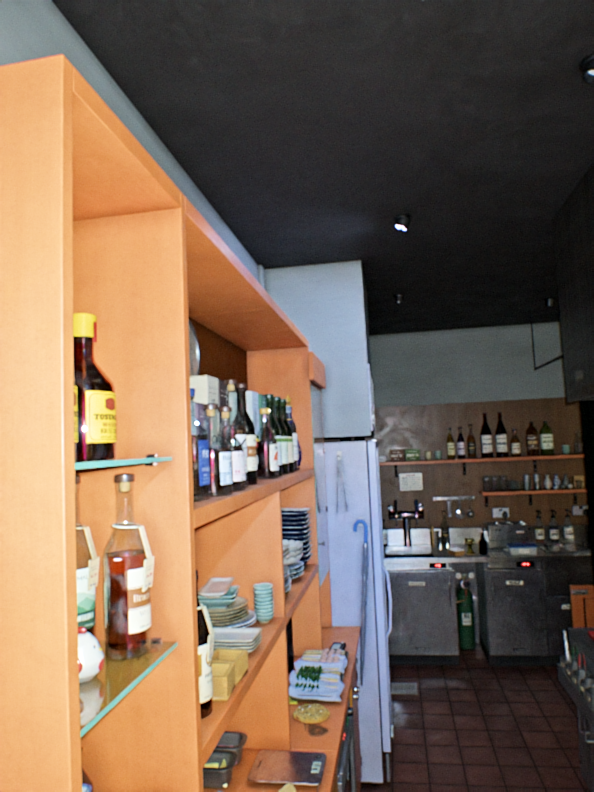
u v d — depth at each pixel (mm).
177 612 1030
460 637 4940
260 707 1818
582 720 2760
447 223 2672
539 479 4965
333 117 1756
